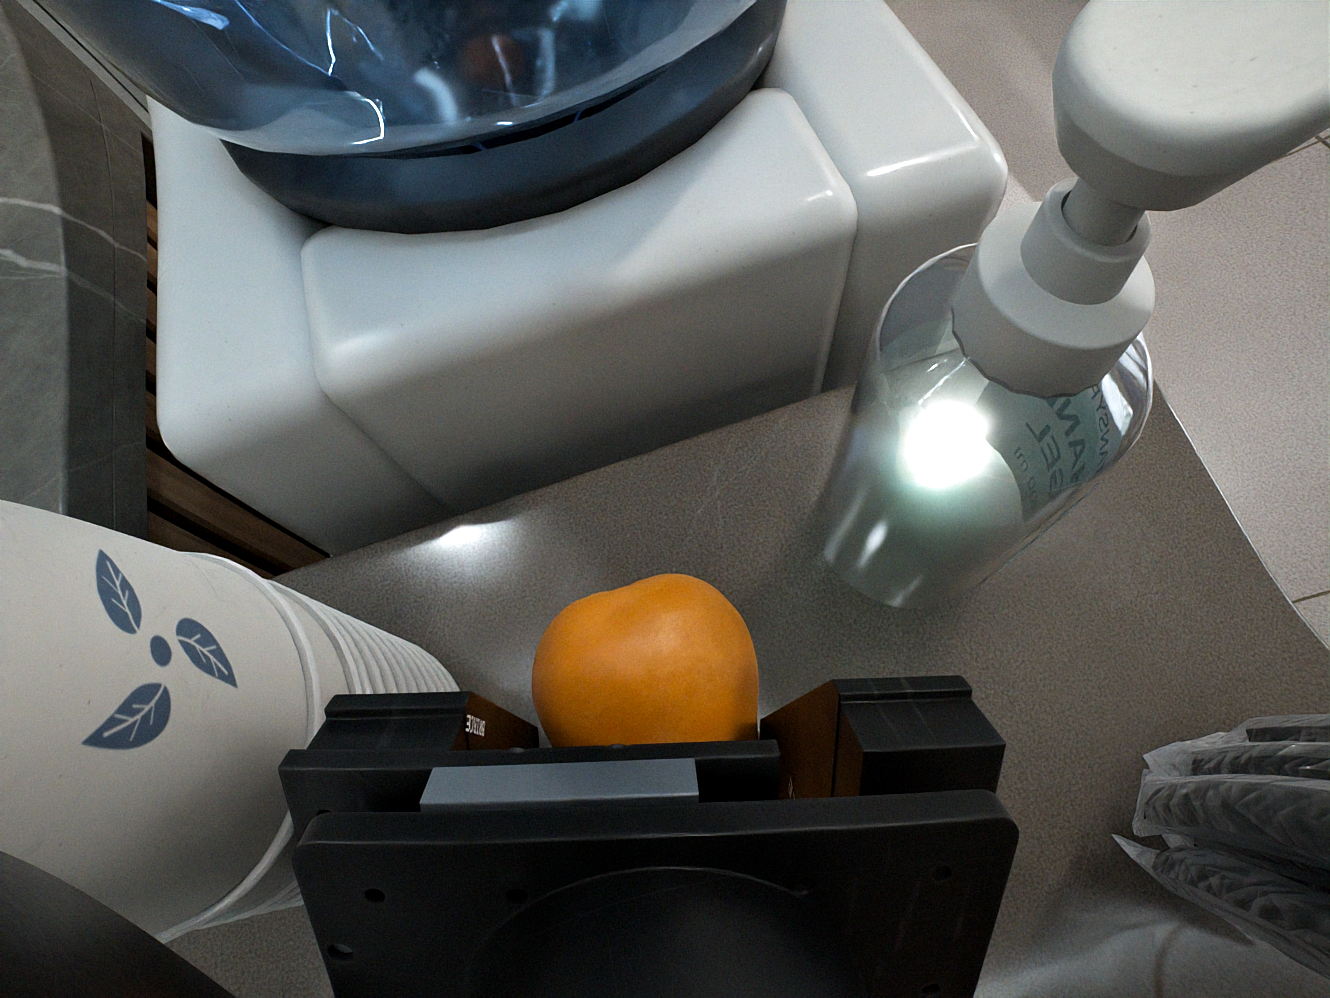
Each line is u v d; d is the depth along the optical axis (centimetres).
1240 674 23.2
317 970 22.6
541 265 23.0
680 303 24.1
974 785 12.1
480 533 27.6
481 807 10.2
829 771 13.8
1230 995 20.4
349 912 9.8
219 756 12.7
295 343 23.0
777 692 24.5
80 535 11.7
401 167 23.1
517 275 23.0
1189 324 128.0
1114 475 26.1
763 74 25.9
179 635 12.4
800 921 9.5
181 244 25.1
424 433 26.2
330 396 23.3
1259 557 24.6
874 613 25.2
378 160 23.2
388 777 10.9
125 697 10.8
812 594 25.6
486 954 9.7
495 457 29.3
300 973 22.6
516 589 26.7
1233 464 117.8
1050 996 20.5
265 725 14.0
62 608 10.2
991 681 24.1
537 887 9.7
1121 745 22.9
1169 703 23.2
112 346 35.0
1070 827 22.2
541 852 9.5
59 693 9.8
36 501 28.9
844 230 23.7
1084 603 24.6
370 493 28.8
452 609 26.6
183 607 13.0
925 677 13.5
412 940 10.0
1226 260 132.2
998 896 10.2
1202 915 20.9
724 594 25.9
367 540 32.3
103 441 32.3
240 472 24.7
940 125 23.7
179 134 27.3
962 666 24.3
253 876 14.3
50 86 39.1
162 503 41.3
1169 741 22.7
